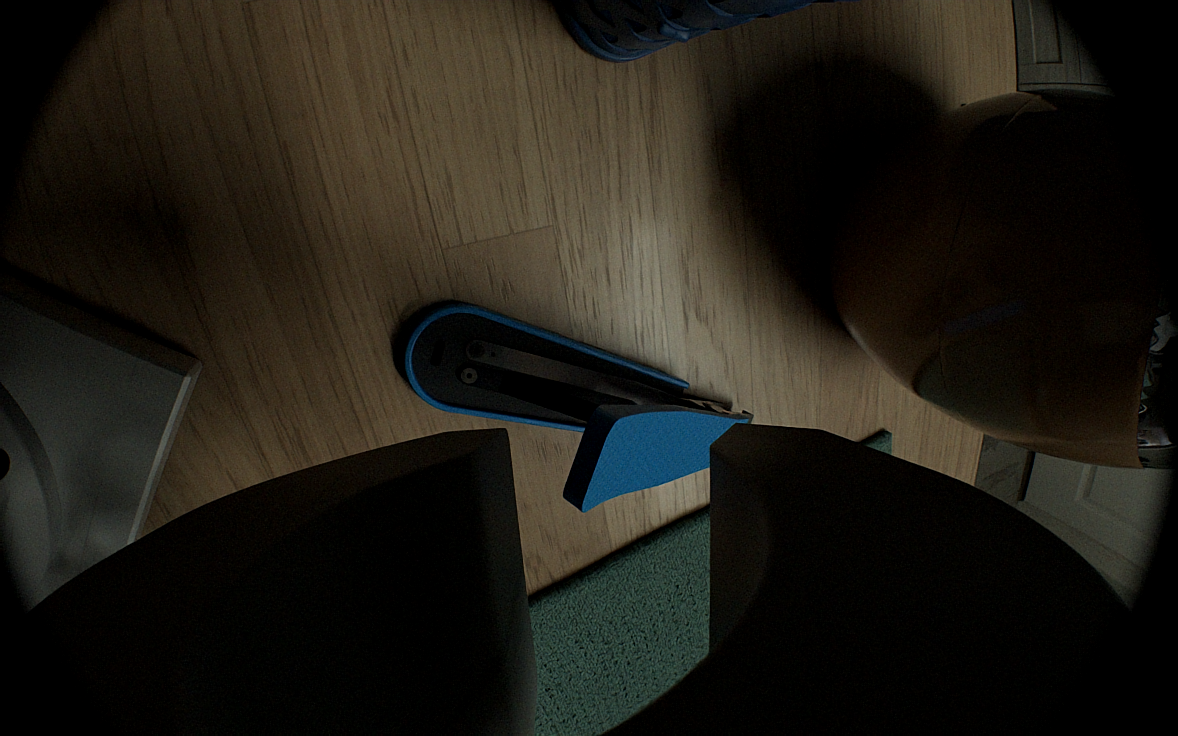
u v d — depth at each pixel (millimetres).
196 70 142
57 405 143
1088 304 130
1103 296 126
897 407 295
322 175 164
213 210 157
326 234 171
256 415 181
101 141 138
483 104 174
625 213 203
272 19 145
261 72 149
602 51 174
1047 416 153
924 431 311
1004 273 149
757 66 201
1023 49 1234
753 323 240
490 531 78
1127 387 127
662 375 216
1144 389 123
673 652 291
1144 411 126
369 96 162
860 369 274
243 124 152
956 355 172
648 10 132
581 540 247
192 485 180
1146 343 119
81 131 135
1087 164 130
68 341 140
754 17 125
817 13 202
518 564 100
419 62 163
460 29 164
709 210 215
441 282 188
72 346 141
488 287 194
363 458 71
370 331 185
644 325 222
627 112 191
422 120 169
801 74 208
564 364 205
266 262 167
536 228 193
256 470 187
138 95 138
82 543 158
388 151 169
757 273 232
